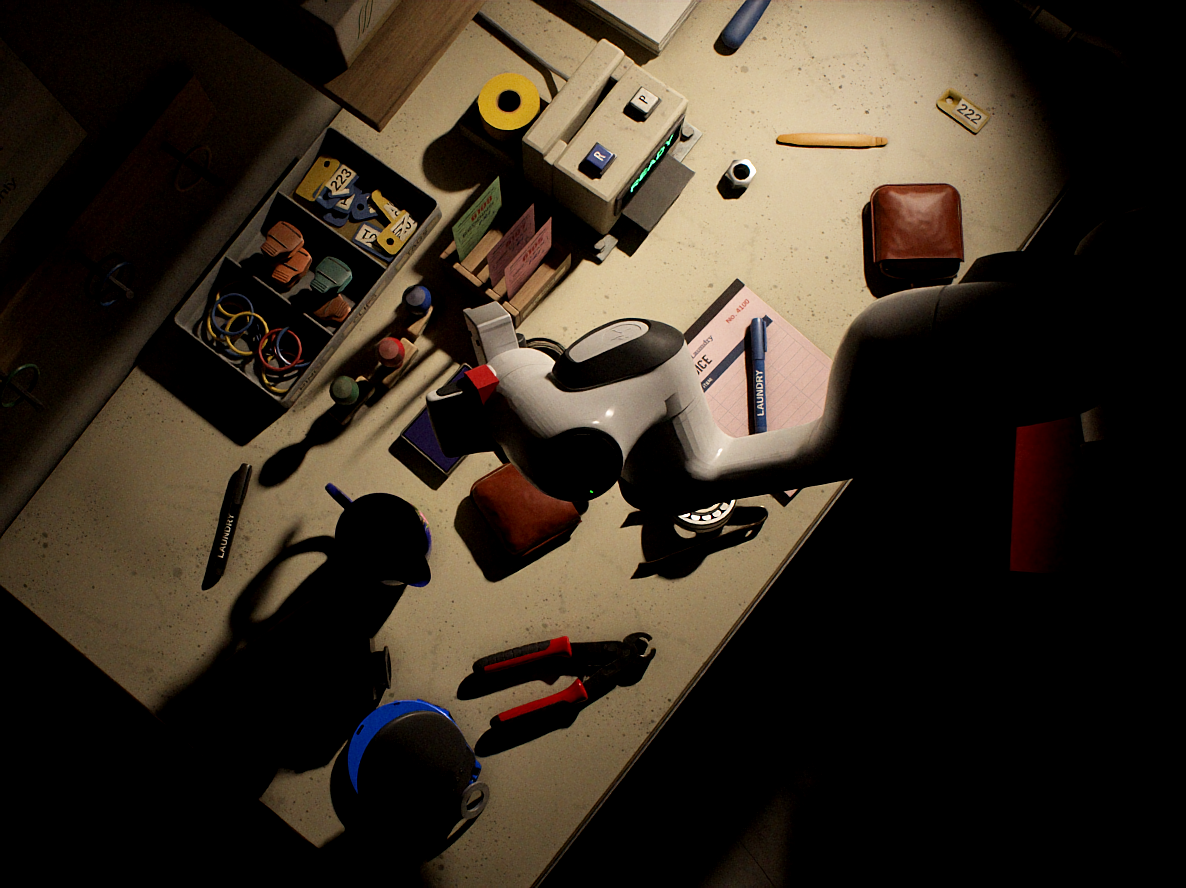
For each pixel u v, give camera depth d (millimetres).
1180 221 806
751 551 1331
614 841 2177
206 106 1150
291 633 1369
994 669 2149
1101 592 2147
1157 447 808
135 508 1405
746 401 1344
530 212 1256
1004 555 2159
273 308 1414
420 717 1257
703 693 2193
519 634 1345
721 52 1404
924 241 1320
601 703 1327
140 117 1106
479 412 1075
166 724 1374
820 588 2184
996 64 1371
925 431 864
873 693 2165
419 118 1430
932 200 1325
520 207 1404
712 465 1022
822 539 2194
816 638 2186
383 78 1047
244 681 1368
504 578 1354
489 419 1056
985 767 2130
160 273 1337
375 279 1406
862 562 2182
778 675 2185
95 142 1072
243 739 1360
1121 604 2141
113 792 2276
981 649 2155
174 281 1378
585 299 1384
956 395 822
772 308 1362
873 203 1349
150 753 2282
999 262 848
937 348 820
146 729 2291
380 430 1388
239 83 1213
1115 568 1339
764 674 2187
